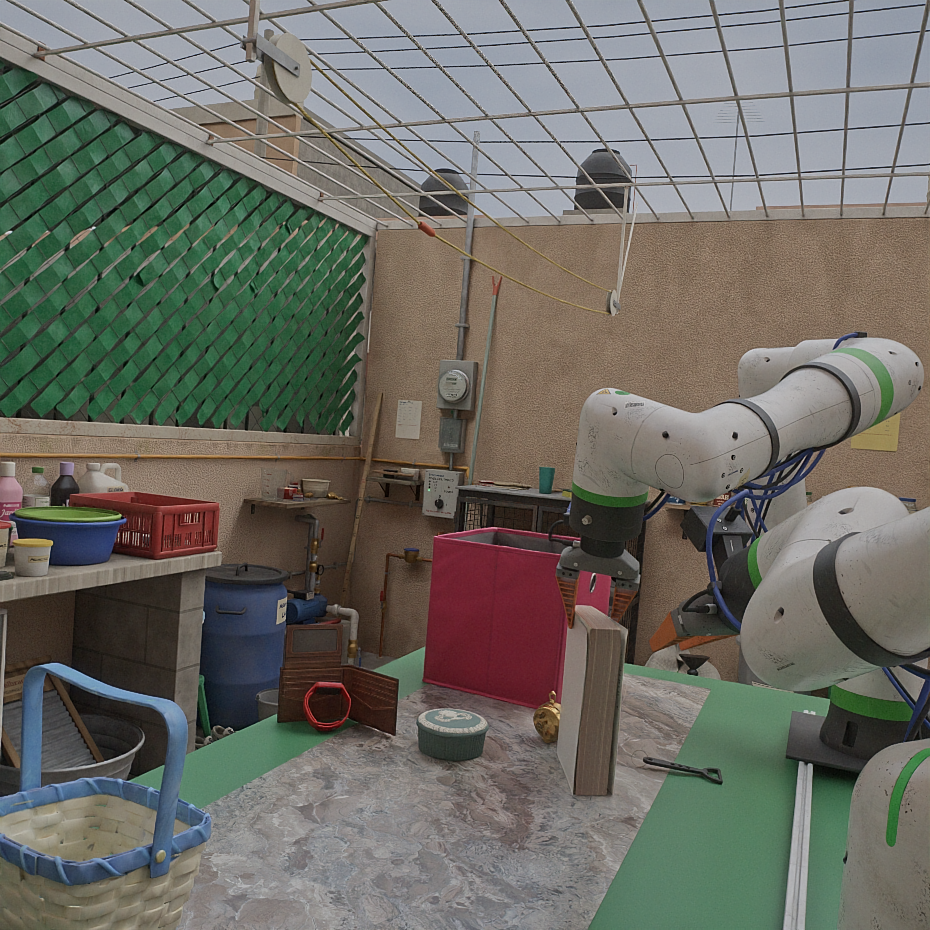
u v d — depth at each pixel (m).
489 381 4.476
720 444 0.987
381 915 0.819
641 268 4.153
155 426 3.325
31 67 2.677
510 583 1.516
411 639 4.661
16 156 2.680
